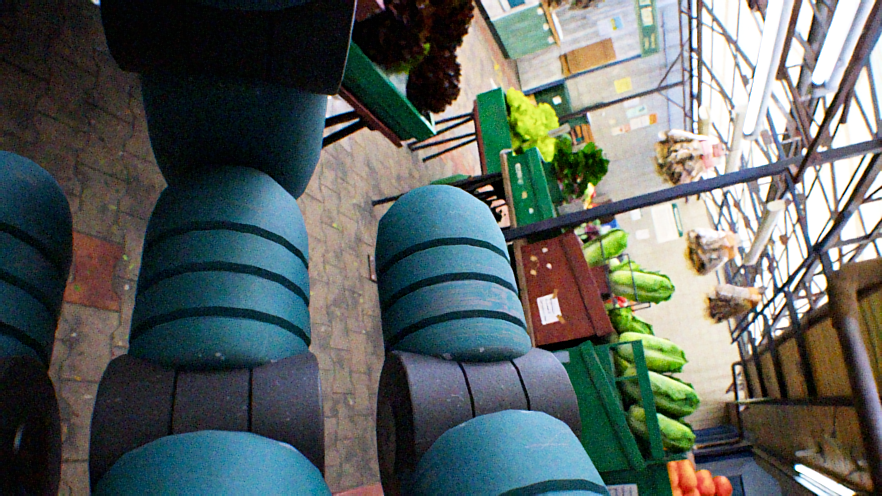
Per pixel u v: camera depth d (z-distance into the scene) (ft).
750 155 26.001
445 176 13.465
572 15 27.520
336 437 7.059
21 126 3.732
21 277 0.201
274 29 0.207
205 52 0.209
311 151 0.297
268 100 0.240
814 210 17.540
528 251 8.263
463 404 0.229
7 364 0.176
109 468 0.169
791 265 21.783
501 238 0.309
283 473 0.177
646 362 7.487
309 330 0.255
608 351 7.506
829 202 14.233
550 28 23.325
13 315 0.193
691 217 40.071
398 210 0.297
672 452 7.389
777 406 15.683
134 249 4.672
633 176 42.192
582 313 7.796
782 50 5.886
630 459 7.091
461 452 0.206
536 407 0.243
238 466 0.167
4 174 0.207
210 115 0.237
